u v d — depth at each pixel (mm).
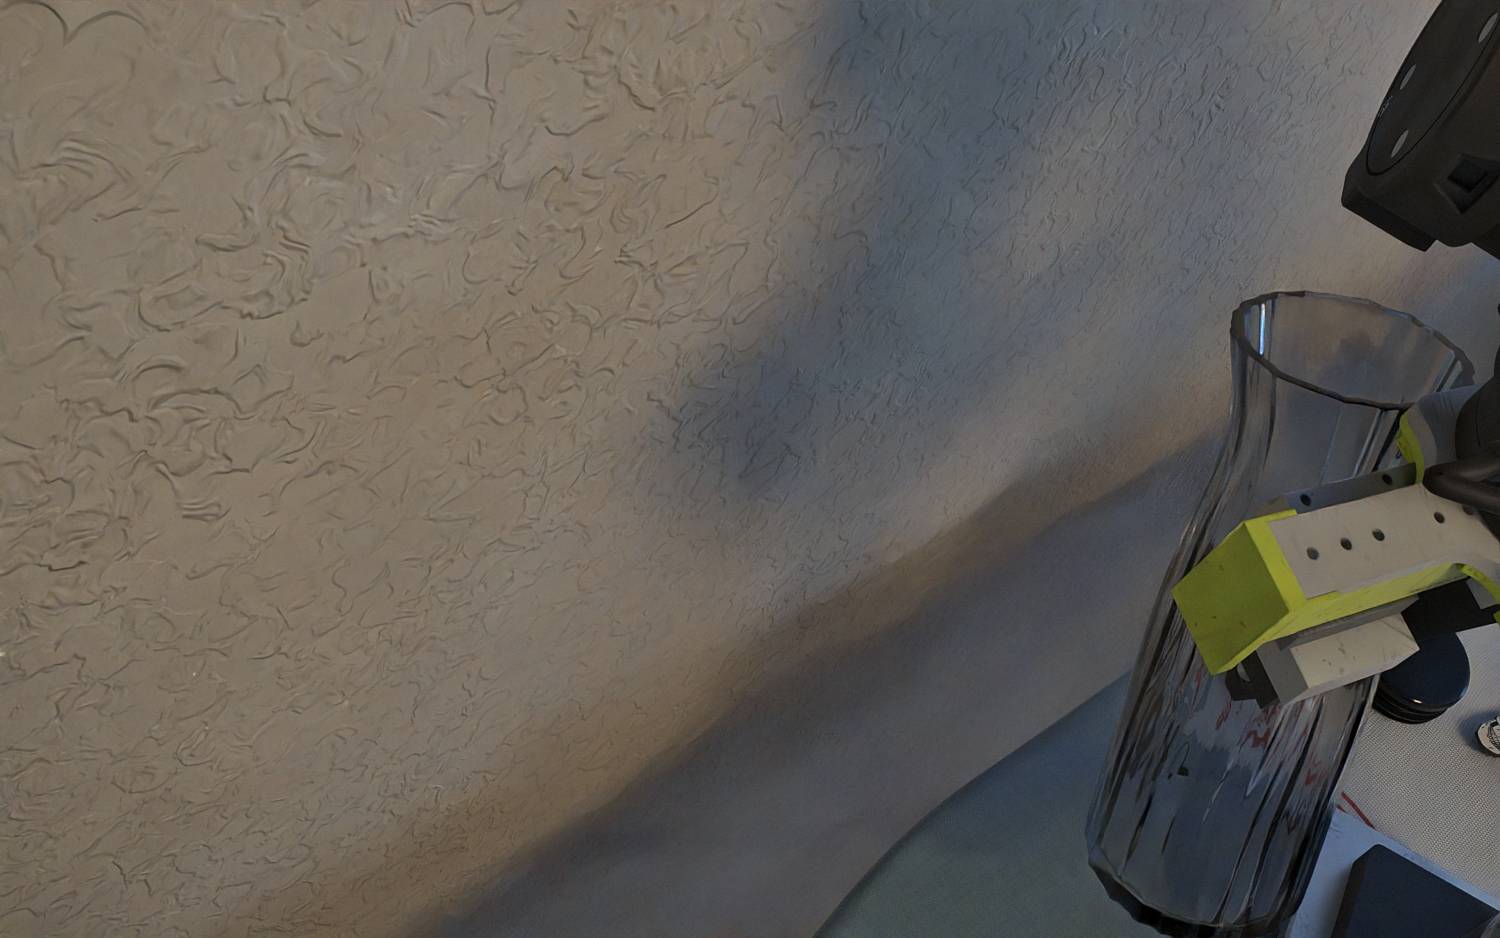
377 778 495
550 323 366
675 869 827
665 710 623
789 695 717
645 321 393
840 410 512
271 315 299
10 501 287
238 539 348
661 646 568
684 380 429
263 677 401
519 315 356
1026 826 533
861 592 670
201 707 391
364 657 429
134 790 399
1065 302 570
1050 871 522
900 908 504
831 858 1083
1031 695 1103
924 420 567
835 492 564
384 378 340
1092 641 1101
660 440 447
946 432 591
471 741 521
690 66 326
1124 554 955
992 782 544
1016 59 412
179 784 413
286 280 295
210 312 287
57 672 338
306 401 327
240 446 324
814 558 601
